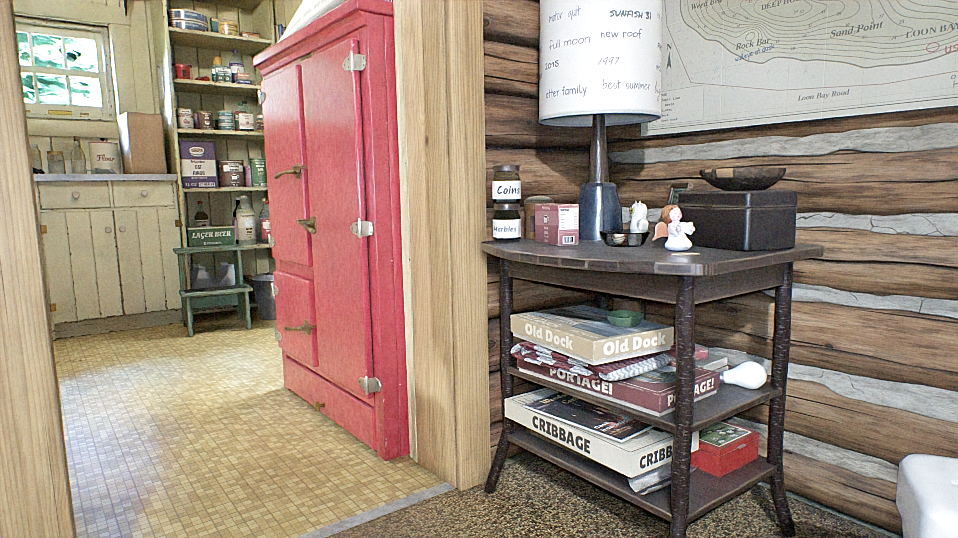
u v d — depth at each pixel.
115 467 1.721
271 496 1.540
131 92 3.606
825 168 1.327
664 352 1.424
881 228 1.266
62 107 3.495
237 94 3.912
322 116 1.782
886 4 1.188
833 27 1.268
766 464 1.321
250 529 1.391
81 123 3.473
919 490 0.695
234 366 2.697
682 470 1.097
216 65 3.631
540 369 1.379
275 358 2.814
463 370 1.515
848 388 1.348
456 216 1.456
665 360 1.301
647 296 1.125
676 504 1.110
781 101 1.368
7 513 0.982
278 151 2.112
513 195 1.425
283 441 1.878
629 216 1.792
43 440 1.002
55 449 1.013
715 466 1.272
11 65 0.930
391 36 1.607
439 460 1.613
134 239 3.398
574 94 1.352
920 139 1.195
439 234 1.506
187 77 3.526
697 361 1.354
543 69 1.424
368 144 1.621
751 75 1.417
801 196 1.377
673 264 1.017
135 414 2.132
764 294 1.495
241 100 4.003
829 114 1.290
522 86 1.606
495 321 1.658
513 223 1.435
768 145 1.440
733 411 1.182
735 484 1.236
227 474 1.665
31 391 0.985
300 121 1.938
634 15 1.318
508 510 1.452
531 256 1.200
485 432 1.578
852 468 1.355
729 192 1.174
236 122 3.783
